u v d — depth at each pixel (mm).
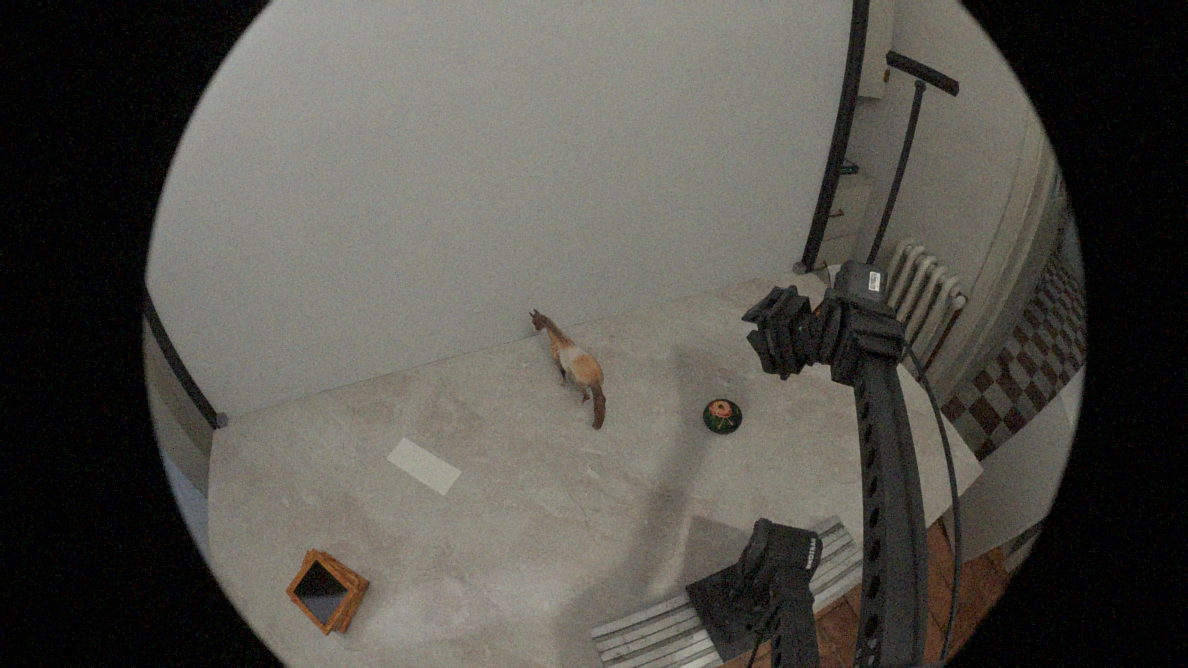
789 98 842
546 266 912
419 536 668
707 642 522
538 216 830
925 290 1326
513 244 849
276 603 507
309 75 487
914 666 132
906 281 1447
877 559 209
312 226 652
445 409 867
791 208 1061
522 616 583
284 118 510
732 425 814
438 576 619
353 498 704
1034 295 2429
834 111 902
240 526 602
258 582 525
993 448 1526
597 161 799
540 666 523
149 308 500
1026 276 1315
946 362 1421
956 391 1711
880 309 422
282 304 710
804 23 723
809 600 355
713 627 535
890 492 237
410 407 866
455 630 554
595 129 755
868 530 240
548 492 747
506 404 882
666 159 848
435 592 598
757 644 335
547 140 736
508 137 706
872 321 379
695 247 1029
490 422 849
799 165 977
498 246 839
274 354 765
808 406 879
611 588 624
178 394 911
